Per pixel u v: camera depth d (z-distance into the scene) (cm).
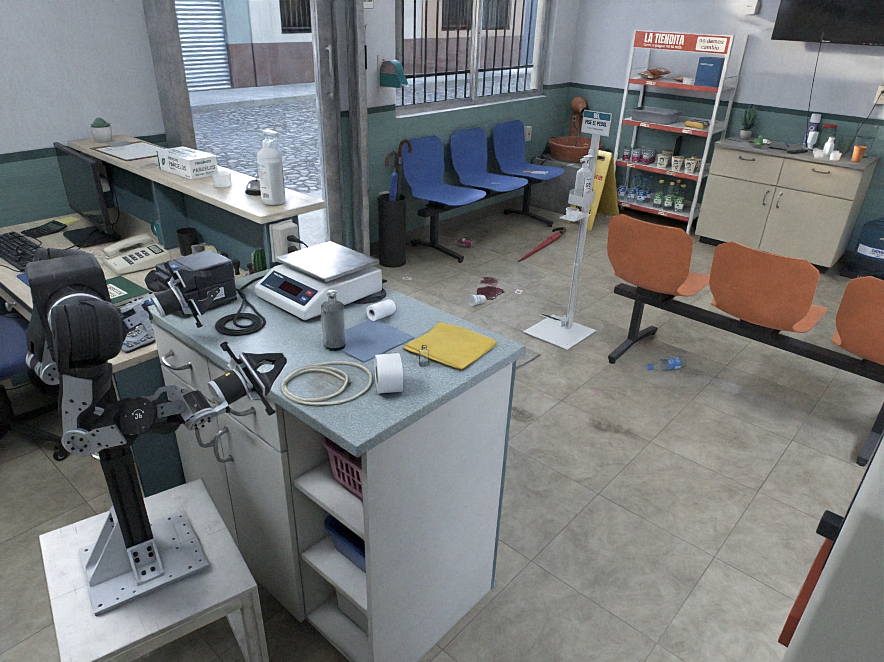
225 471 182.2
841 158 435.5
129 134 310.2
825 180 434.9
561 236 516.9
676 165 513.9
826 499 248.4
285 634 189.1
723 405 304.8
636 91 544.1
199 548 155.5
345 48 387.1
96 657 130.5
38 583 202.5
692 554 221.4
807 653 45.3
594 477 255.8
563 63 564.9
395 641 168.1
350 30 376.0
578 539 226.0
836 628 43.2
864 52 431.0
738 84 489.5
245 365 121.0
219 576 149.5
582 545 223.6
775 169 453.4
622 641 190.4
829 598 42.8
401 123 442.9
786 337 293.6
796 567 217.6
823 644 44.2
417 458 145.5
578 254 350.6
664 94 529.3
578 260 351.9
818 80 453.9
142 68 304.5
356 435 129.5
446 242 496.0
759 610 201.7
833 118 455.6
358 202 427.3
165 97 310.2
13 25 261.7
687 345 357.5
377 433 130.3
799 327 283.1
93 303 107.8
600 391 312.5
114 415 114.4
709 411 299.9
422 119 457.0
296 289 176.7
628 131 560.9
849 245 476.0
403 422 135.6
